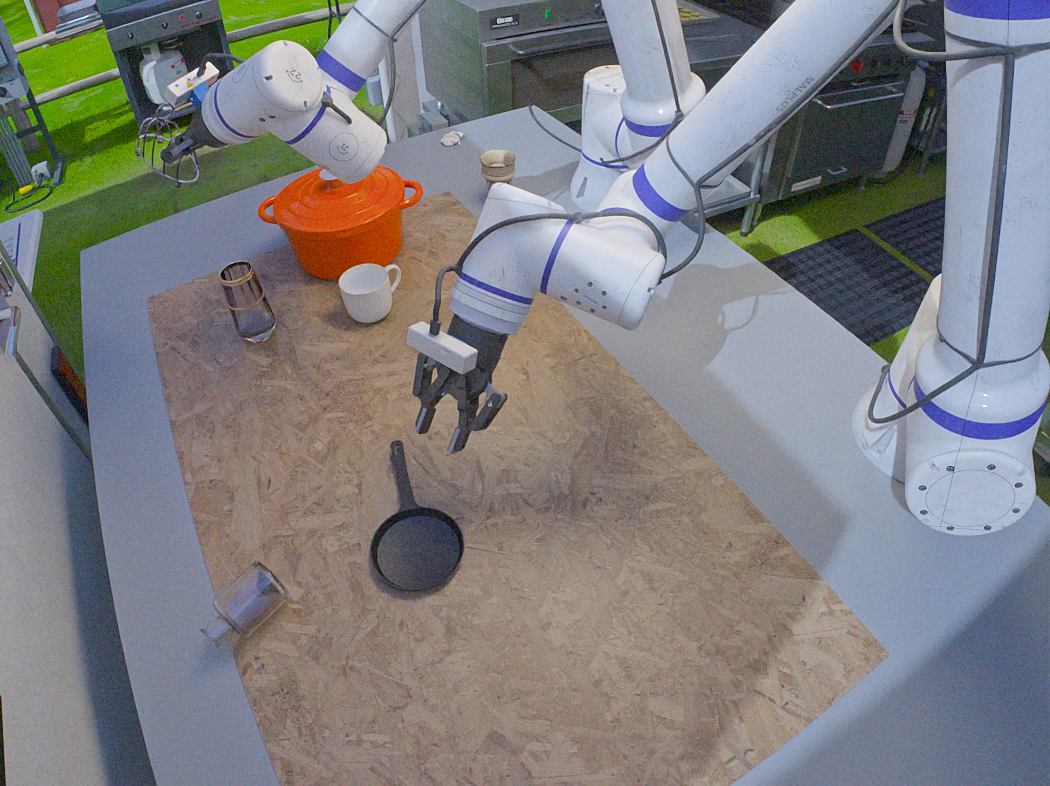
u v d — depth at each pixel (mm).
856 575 826
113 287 1304
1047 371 591
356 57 921
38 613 819
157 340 1176
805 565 839
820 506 904
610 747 691
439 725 712
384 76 2401
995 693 690
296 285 1275
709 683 738
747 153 713
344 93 942
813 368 1094
